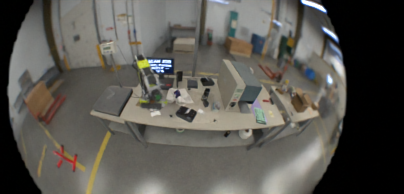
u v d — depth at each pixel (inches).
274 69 153.05
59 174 21.06
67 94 89.34
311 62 164.93
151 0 117.07
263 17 168.78
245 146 54.09
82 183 27.18
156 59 41.41
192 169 46.74
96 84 105.15
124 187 35.19
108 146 53.36
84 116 68.72
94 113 42.92
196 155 53.25
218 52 185.85
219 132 56.46
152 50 164.68
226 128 30.99
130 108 37.22
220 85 43.83
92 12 83.80
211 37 219.50
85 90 96.24
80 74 128.12
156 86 23.12
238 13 167.56
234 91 29.84
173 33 247.31
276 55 207.68
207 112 36.30
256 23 187.58
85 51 125.17
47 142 34.43
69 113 67.94
